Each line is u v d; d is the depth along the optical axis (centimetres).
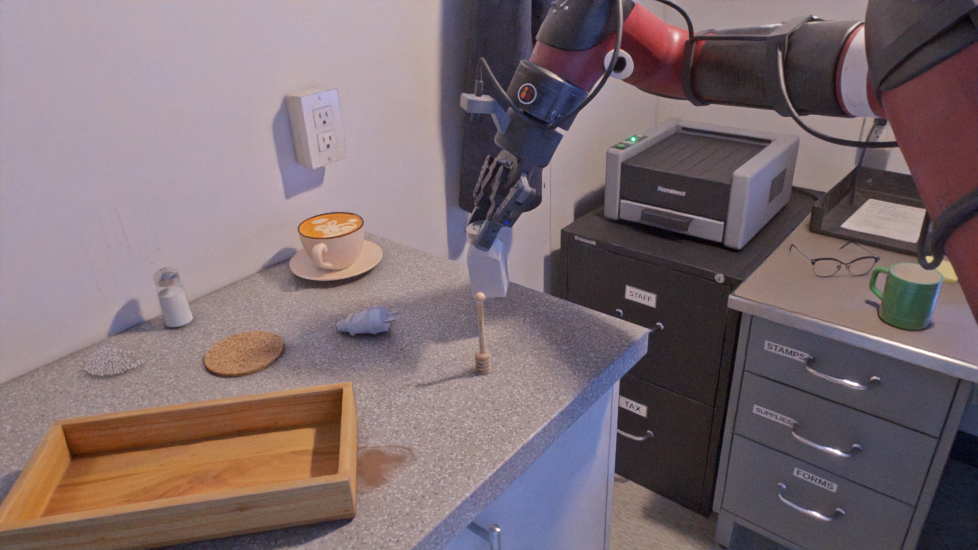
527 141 80.3
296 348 90.5
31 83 80.0
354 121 118.9
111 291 93.8
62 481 68.4
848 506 138.9
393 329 93.8
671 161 164.5
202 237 102.3
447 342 90.5
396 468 69.9
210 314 99.3
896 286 117.7
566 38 76.3
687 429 169.7
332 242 104.1
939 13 41.9
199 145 98.1
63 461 69.6
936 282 115.1
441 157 138.9
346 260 107.4
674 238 163.6
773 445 144.7
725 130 178.1
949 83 41.1
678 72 82.3
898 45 44.0
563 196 180.3
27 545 58.9
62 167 84.9
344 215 111.9
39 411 80.4
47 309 88.0
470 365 85.6
